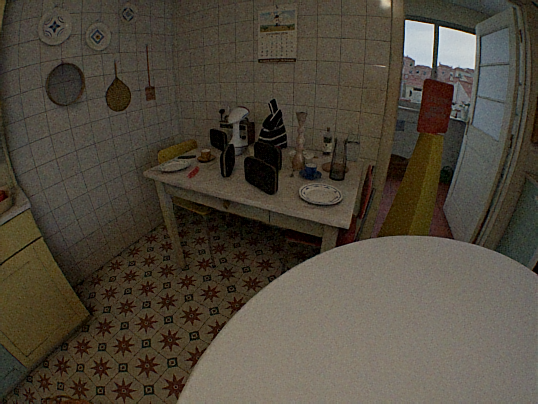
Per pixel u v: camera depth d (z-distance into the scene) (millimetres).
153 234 1921
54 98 994
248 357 392
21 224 676
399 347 384
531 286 407
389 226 1243
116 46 1280
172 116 1957
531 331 274
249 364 378
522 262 845
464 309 431
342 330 442
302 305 510
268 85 1556
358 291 538
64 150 1142
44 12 707
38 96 894
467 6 1854
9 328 526
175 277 1500
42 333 724
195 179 1146
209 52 1630
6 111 720
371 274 586
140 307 1241
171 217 1395
